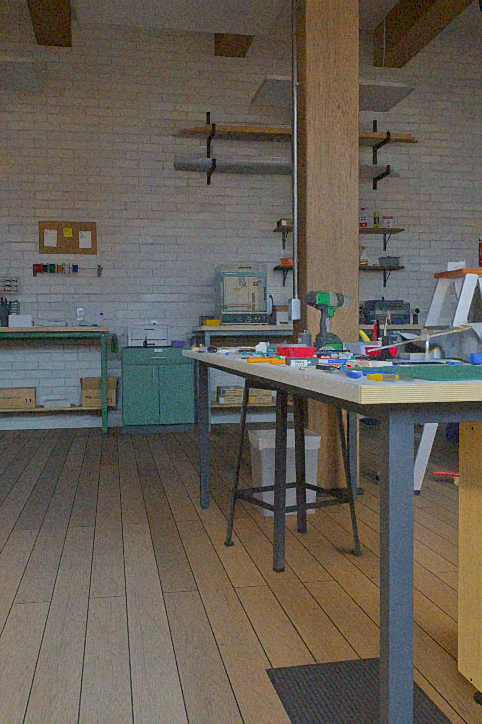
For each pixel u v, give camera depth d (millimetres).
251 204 6481
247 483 3859
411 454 1044
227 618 2023
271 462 3126
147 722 1482
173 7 4134
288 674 1679
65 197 6181
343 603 2128
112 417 6326
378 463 4424
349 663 1734
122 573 2413
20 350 6161
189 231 6388
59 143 6155
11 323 5739
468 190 6861
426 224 6796
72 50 6146
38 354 6190
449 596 2178
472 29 6624
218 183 6419
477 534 1492
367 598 2167
